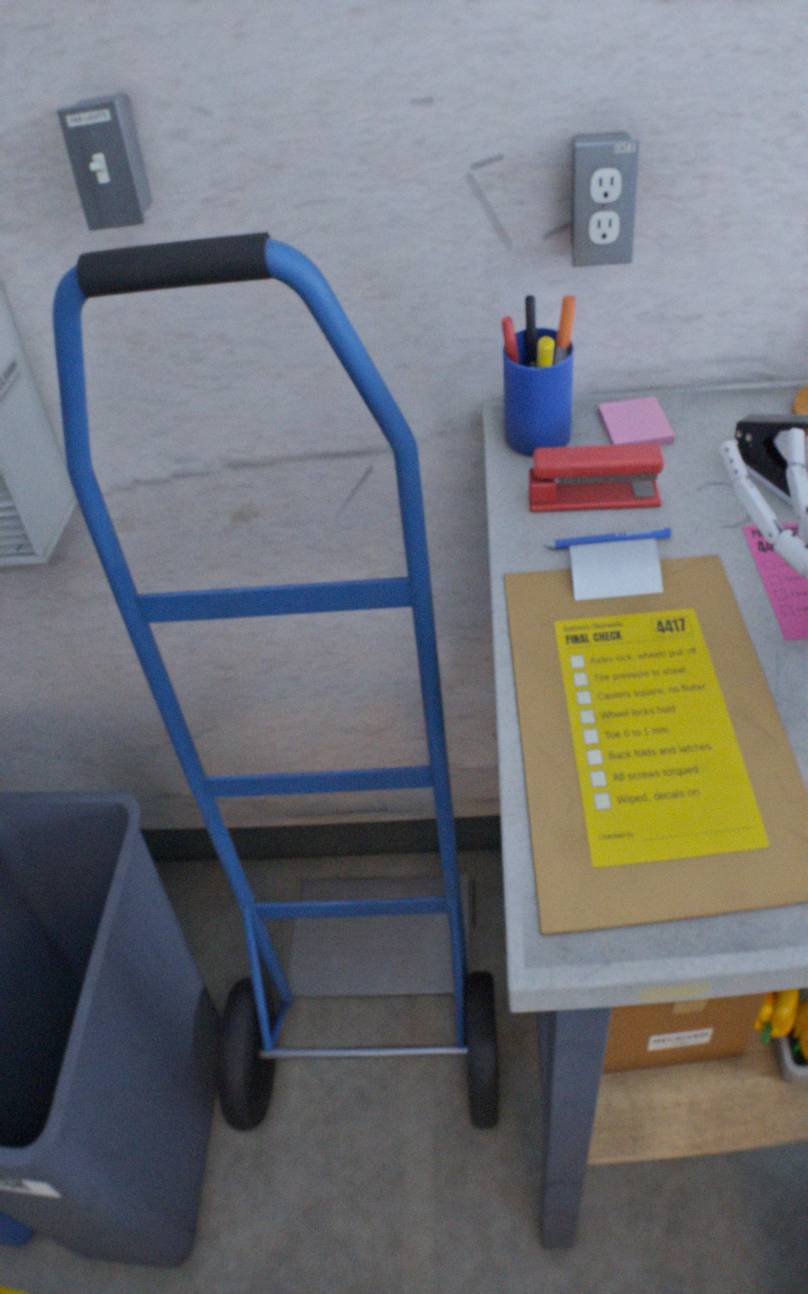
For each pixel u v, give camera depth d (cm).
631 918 53.7
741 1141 99.7
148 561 116.6
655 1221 112.2
